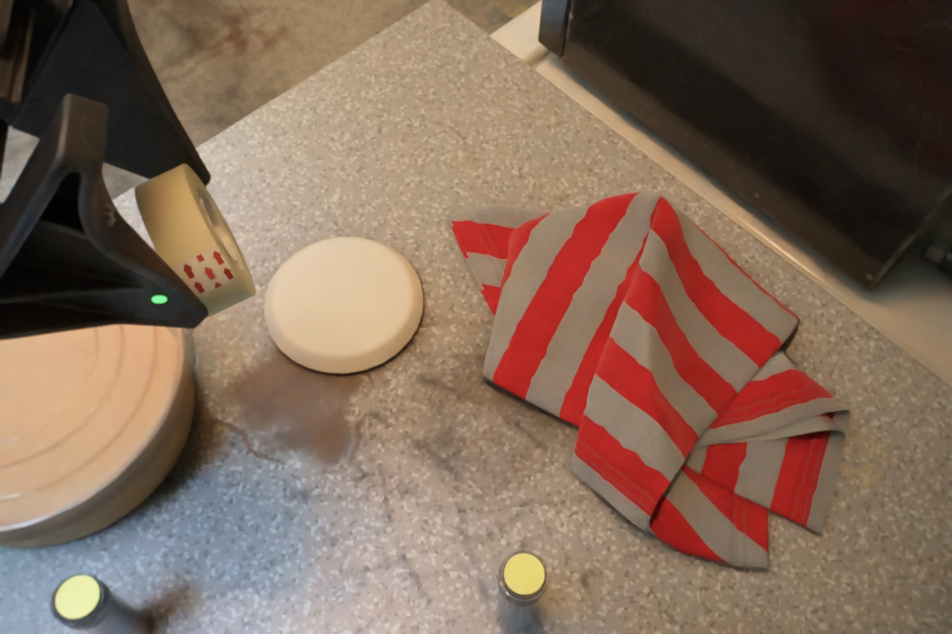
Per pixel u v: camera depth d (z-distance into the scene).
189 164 0.340
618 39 0.705
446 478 0.543
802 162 0.643
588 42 0.734
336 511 0.530
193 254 0.309
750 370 0.575
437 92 0.697
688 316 0.579
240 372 0.572
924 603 0.519
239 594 0.504
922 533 0.539
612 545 0.527
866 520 0.542
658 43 0.675
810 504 0.542
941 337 0.675
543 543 0.526
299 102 0.686
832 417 0.572
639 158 0.673
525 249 0.597
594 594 0.513
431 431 0.558
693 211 0.651
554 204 0.649
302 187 0.646
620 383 0.544
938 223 0.728
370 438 0.554
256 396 0.563
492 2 2.054
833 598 0.518
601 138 0.681
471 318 0.599
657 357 0.549
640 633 0.503
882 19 0.526
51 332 0.290
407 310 0.583
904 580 0.525
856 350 0.600
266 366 0.573
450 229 0.634
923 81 0.531
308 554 0.517
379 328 0.575
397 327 0.576
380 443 0.552
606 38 0.715
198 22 1.982
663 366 0.551
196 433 0.550
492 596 0.510
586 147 0.676
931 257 0.703
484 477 0.545
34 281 0.269
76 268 0.277
